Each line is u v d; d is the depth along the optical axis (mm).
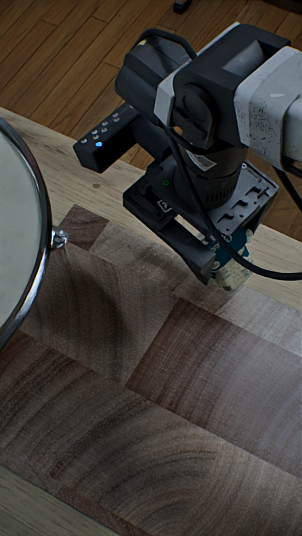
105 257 906
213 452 795
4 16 2141
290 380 830
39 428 811
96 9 2142
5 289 718
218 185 693
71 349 853
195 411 816
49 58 2056
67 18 2127
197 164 669
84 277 894
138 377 836
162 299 879
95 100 1983
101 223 928
